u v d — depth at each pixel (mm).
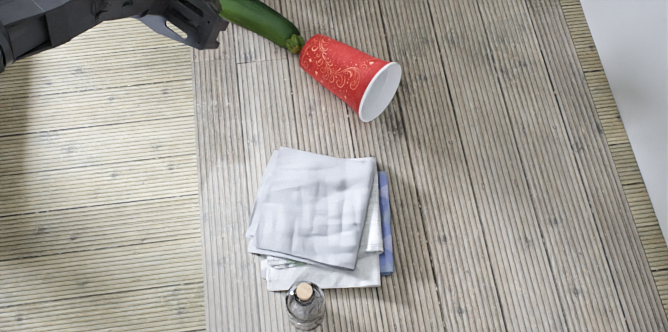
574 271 765
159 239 778
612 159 824
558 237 782
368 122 843
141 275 760
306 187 787
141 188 804
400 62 880
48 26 590
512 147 830
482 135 837
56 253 770
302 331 735
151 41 892
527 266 767
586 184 810
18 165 816
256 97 857
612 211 796
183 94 859
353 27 903
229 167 816
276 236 765
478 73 874
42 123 840
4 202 796
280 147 818
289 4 918
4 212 790
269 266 761
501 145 831
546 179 813
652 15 754
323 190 785
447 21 908
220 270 763
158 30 731
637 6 783
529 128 841
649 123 786
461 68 877
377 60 803
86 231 781
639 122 808
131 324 738
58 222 786
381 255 764
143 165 817
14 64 875
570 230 786
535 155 826
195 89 861
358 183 779
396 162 820
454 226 787
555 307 748
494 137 836
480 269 766
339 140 832
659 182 780
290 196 783
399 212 793
